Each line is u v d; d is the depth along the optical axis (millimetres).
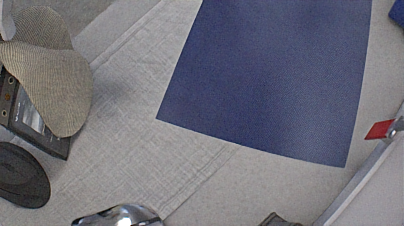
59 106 294
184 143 329
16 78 240
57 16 322
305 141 324
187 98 353
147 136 333
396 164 234
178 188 303
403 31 385
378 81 354
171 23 404
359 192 232
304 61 370
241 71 367
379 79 355
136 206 280
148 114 346
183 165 317
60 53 299
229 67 370
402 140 240
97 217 262
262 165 315
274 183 304
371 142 318
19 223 259
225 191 302
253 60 374
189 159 320
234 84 360
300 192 296
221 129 334
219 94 355
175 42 391
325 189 295
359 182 232
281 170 311
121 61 380
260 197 297
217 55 379
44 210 277
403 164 232
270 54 376
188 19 406
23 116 243
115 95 358
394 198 221
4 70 247
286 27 394
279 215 284
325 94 349
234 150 324
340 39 383
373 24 393
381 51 373
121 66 377
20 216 265
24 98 248
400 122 225
